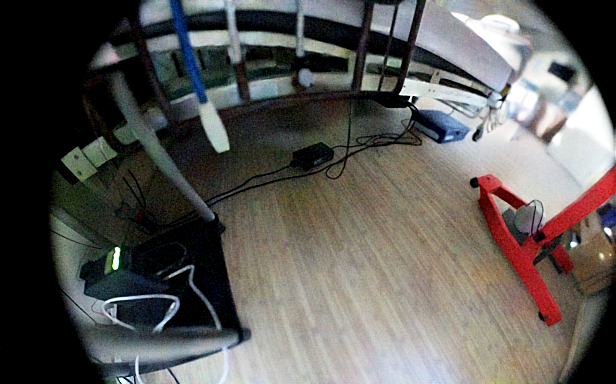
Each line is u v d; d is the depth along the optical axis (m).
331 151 0.706
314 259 0.460
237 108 0.285
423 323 0.363
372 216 0.569
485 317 0.361
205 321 0.269
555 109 1.641
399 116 1.224
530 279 0.374
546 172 1.141
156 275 0.265
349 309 0.384
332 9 0.215
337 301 0.394
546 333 0.285
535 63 1.672
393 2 0.187
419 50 0.372
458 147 1.007
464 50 0.385
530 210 0.471
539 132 2.165
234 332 0.259
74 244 0.168
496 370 0.257
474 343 0.318
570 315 0.296
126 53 0.108
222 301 0.303
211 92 0.265
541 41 1.277
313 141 0.851
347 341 0.336
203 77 0.689
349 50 0.322
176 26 0.113
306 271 0.437
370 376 0.287
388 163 0.776
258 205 0.562
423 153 0.877
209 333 0.189
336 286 0.418
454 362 0.293
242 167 0.686
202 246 0.374
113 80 0.094
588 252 0.316
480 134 1.062
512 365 0.254
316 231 0.517
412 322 0.366
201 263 0.347
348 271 0.445
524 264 0.398
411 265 0.465
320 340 0.334
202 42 0.183
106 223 0.309
